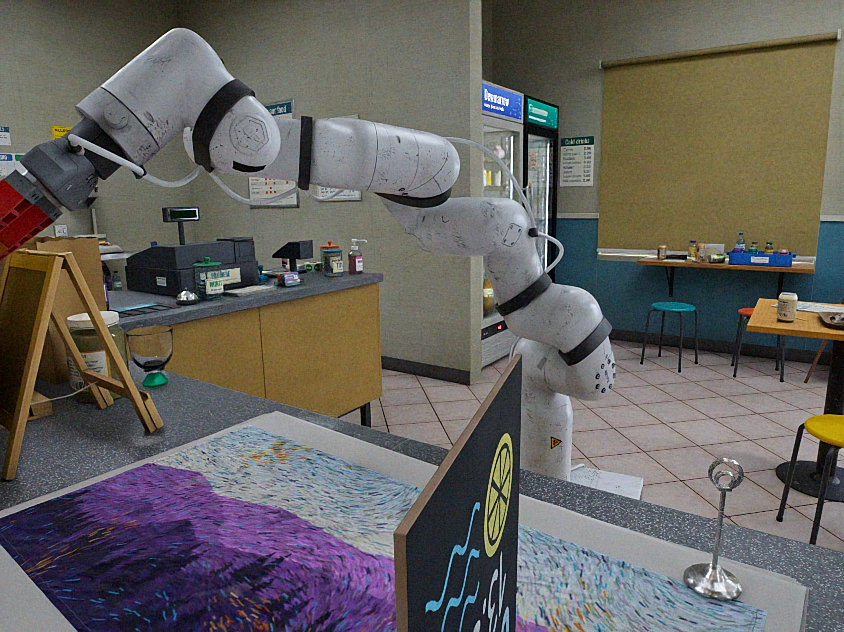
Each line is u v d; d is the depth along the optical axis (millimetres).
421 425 3155
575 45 4711
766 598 493
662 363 4222
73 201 533
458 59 3456
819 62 3775
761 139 4056
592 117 4739
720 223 4307
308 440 858
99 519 643
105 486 720
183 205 5187
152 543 596
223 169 584
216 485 721
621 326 4907
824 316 2287
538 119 4455
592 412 3291
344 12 3885
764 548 577
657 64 4367
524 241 802
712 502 2282
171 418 973
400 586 163
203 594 515
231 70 4643
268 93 4441
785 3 3833
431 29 3525
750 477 2475
